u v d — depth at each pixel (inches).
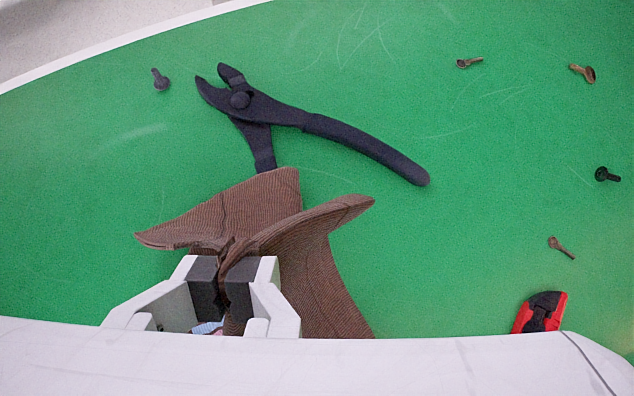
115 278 10.01
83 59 11.89
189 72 11.59
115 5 49.13
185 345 3.01
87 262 10.07
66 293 9.84
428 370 2.68
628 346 10.06
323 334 8.78
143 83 11.45
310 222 6.18
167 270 10.13
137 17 48.66
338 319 9.17
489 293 10.33
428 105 11.64
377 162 11.11
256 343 3.05
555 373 2.51
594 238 10.85
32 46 47.20
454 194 10.98
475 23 12.57
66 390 2.52
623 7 13.44
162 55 11.72
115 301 9.86
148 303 3.98
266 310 3.85
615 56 12.69
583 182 11.29
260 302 4.02
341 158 11.09
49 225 10.26
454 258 10.53
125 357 2.86
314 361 2.82
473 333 10.05
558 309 9.94
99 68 11.55
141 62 11.64
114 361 2.81
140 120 11.14
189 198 10.63
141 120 11.14
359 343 3.01
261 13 12.24
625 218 11.07
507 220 10.86
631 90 12.34
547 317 9.88
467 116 11.62
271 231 5.68
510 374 2.56
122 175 10.71
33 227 10.22
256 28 12.08
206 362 2.83
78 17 48.52
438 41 12.27
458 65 11.96
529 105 11.86
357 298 10.17
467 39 12.37
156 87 11.27
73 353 2.87
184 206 10.57
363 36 12.16
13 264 9.93
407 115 11.52
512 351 2.76
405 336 9.98
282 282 6.98
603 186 11.30
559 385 2.41
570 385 2.39
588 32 12.88
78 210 10.41
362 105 11.53
